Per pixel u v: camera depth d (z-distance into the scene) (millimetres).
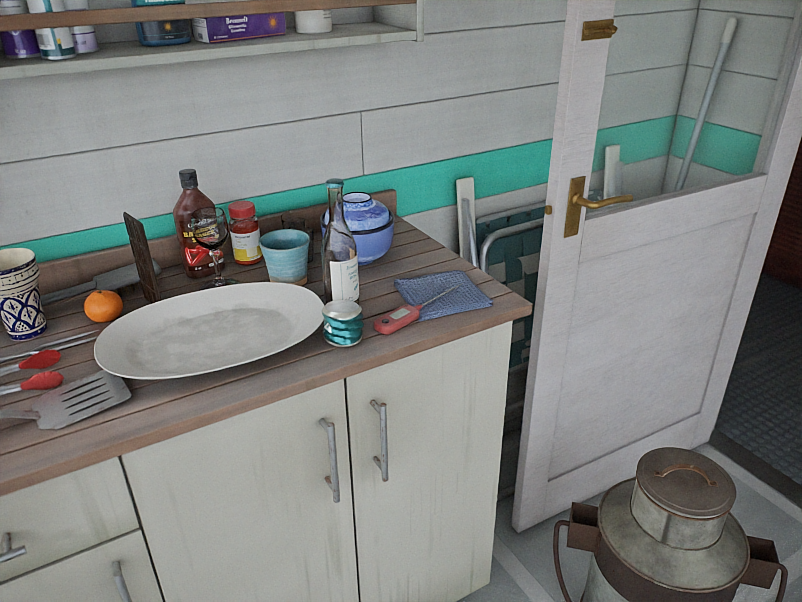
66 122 1104
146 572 1001
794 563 1698
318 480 1108
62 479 860
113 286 1152
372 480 1179
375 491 1196
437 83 1442
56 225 1166
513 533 1789
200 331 1066
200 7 975
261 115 1271
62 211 1161
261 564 1125
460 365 1167
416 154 1494
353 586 1287
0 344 1046
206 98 1204
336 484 1070
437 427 1208
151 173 1212
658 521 1229
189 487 973
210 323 1087
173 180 1238
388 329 1052
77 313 1130
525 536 1780
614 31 1131
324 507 1144
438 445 1233
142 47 1028
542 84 1597
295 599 1212
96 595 971
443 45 1409
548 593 1627
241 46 1030
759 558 1334
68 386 939
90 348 1034
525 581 1658
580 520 1416
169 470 941
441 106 1473
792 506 1864
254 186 1326
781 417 2201
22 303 1023
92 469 876
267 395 931
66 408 904
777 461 2020
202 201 1185
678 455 1309
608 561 1305
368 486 1180
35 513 861
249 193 1327
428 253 1326
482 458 1323
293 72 1266
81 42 977
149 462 918
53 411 894
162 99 1166
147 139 1182
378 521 1239
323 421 1043
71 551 915
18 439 849
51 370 984
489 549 1491
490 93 1528
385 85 1379
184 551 1022
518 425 2155
